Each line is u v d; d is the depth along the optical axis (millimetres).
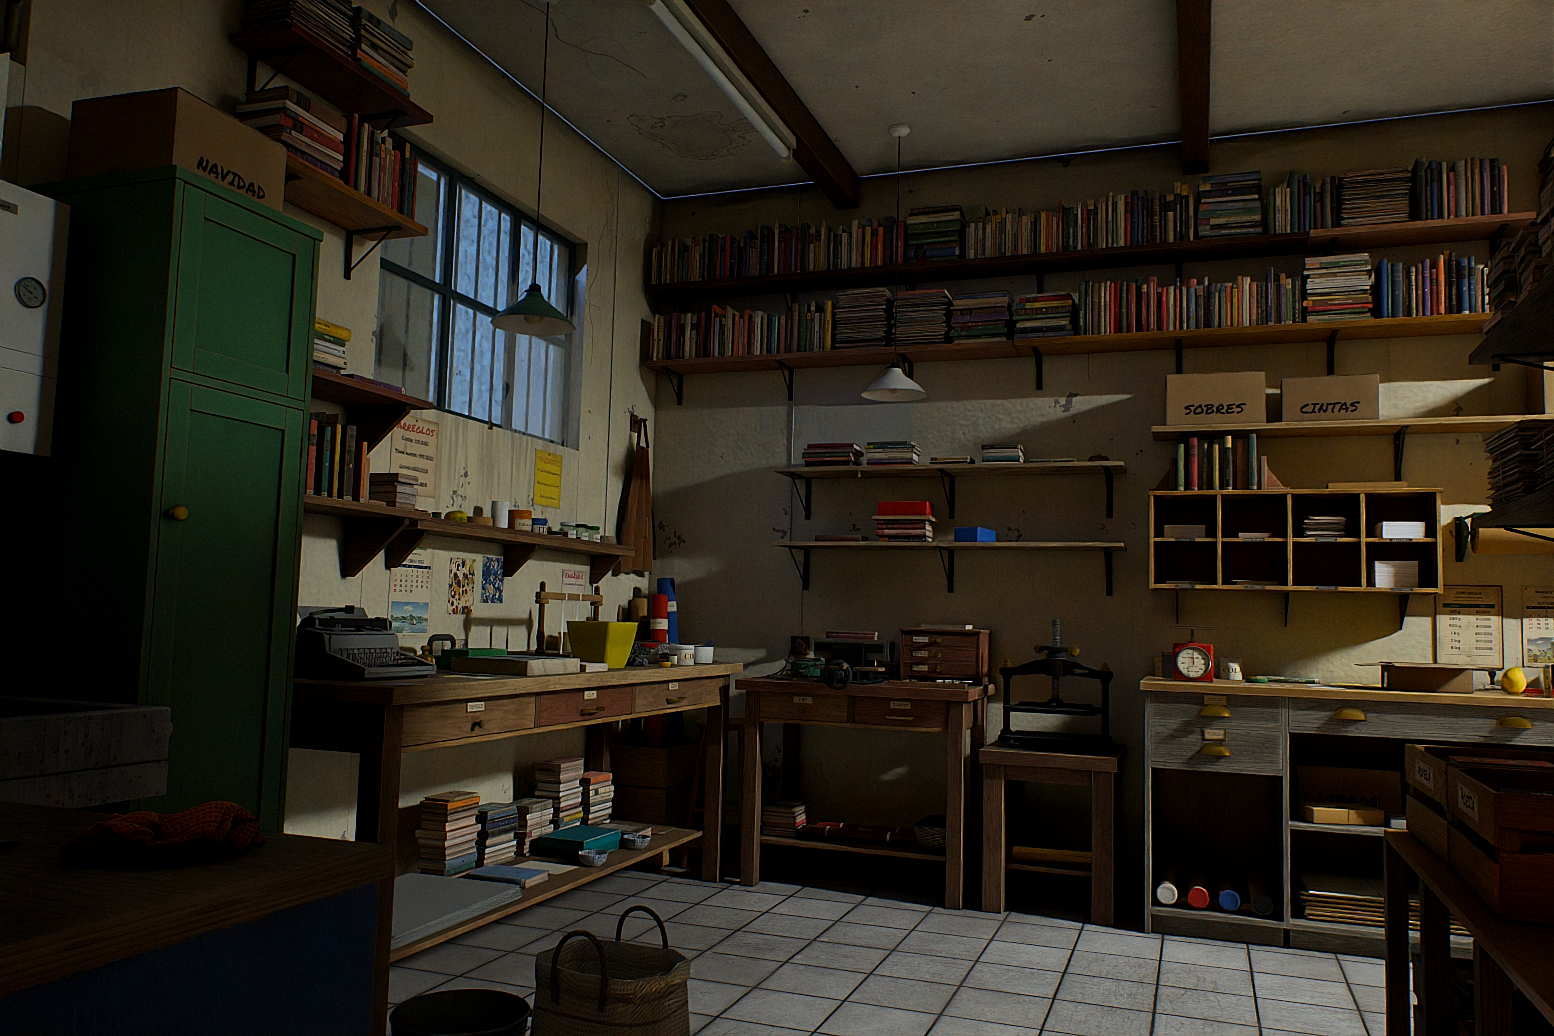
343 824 3652
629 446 5491
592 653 4060
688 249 5540
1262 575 4712
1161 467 4894
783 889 4723
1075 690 4934
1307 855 4565
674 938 3960
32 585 2544
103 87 2860
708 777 4857
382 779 2840
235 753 2662
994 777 4470
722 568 5548
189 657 2541
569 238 5065
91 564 2488
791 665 5125
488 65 4411
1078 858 4478
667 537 5664
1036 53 4256
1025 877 4931
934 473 5102
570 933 2201
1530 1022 2236
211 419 2600
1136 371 4964
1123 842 4813
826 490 5401
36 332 2464
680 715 5401
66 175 2674
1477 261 4552
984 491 5145
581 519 5063
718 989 3430
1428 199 4435
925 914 4381
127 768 2254
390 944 2866
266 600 2751
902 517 5014
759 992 3413
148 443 2462
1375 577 4379
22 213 2436
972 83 4506
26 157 2671
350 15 3419
